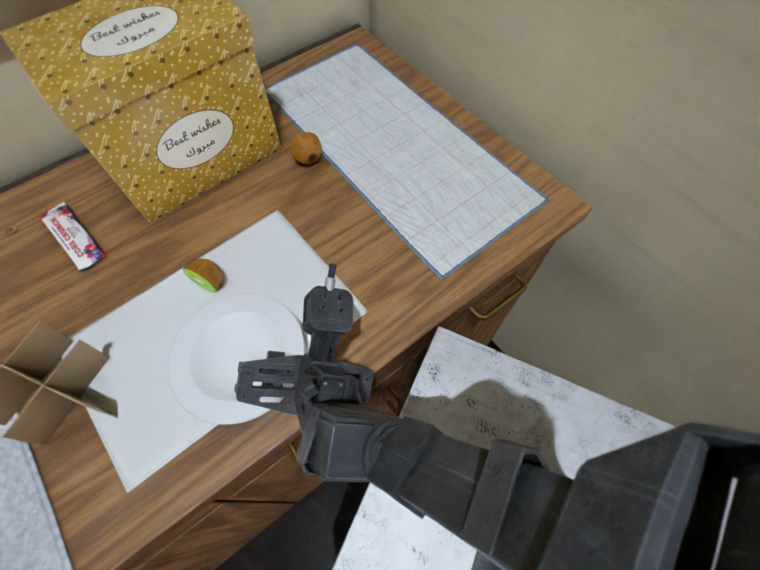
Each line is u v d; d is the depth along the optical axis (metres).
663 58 0.545
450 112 0.819
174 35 0.545
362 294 0.637
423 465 0.233
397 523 0.472
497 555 0.163
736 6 0.459
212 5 0.576
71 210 0.719
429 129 0.796
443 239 0.680
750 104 0.497
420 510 0.222
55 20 0.564
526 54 0.706
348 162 0.759
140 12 0.571
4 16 0.608
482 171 0.746
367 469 0.264
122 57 0.526
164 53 0.532
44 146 0.762
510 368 0.553
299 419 0.381
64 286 0.650
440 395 0.538
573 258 0.888
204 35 0.548
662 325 0.793
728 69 0.496
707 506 0.136
